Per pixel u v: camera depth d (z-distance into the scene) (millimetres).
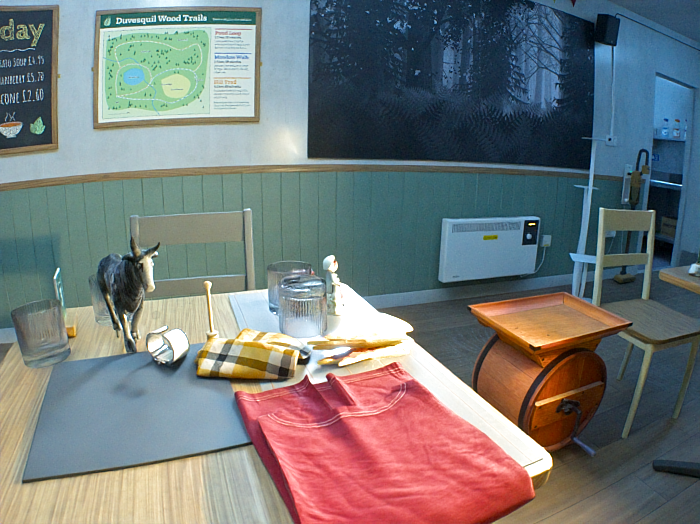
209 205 2415
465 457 440
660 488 1240
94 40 1933
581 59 2995
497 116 2872
